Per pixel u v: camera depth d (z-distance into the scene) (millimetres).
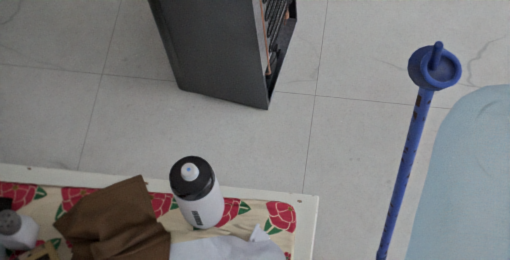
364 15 2561
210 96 2419
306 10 2566
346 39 2524
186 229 1490
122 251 1451
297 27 2540
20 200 1509
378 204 2299
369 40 2523
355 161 2353
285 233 1490
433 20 2557
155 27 2533
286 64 2484
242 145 2369
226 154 2357
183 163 1347
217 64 2218
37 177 1530
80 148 2359
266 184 2320
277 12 2133
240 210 1507
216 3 1932
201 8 1971
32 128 2383
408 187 2321
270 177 2329
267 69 2372
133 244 1461
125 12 2554
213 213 1427
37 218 1495
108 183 1527
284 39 2504
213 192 1383
